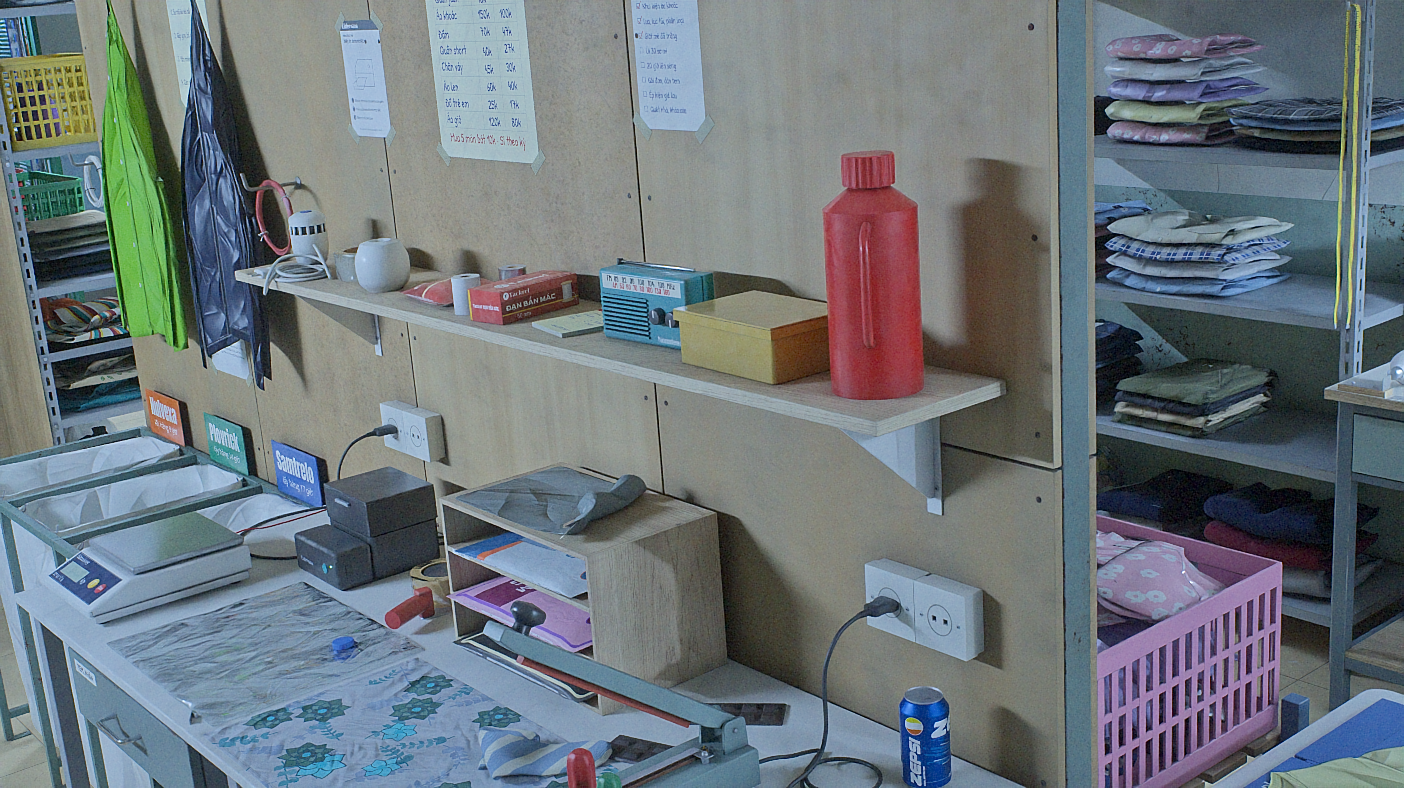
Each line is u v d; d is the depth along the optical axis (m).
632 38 2.301
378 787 2.118
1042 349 1.841
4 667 4.645
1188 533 4.452
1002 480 1.934
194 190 3.498
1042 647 1.944
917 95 1.902
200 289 3.564
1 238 5.014
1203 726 2.292
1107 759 2.150
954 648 2.012
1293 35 4.193
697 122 2.229
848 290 1.824
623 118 2.359
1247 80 4.148
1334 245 4.235
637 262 2.228
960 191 1.884
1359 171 3.668
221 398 3.839
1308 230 4.284
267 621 2.712
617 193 2.412
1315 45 4.152
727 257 2.244
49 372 5.114
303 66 3.120
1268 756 2.150
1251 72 4.120
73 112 5.497
